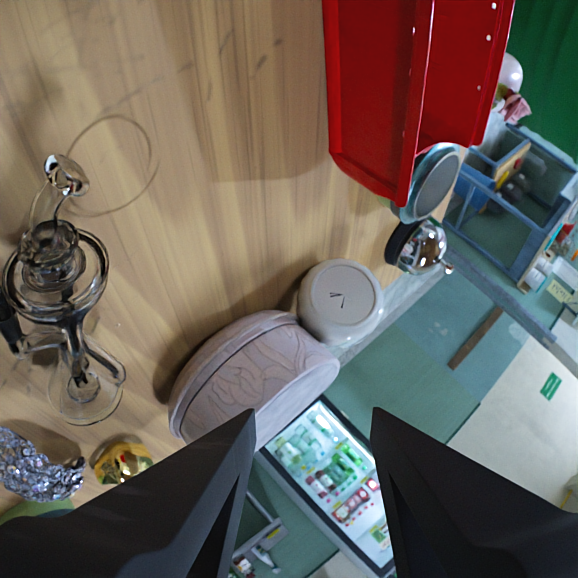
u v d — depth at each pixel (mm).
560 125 683
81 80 142
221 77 190
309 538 2899
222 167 236
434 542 59
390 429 88
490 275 2673
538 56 592
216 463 75
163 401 370
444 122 292
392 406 3483
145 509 58
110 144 174
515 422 3329
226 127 216
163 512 58
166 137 194
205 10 155
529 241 2340
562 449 3137
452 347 3773
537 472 3050
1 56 109
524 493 56
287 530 2927
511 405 3422
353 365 3705
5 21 100
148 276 254
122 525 53
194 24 157
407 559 71
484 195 2755
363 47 196
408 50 174
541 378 3548
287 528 2948
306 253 373
